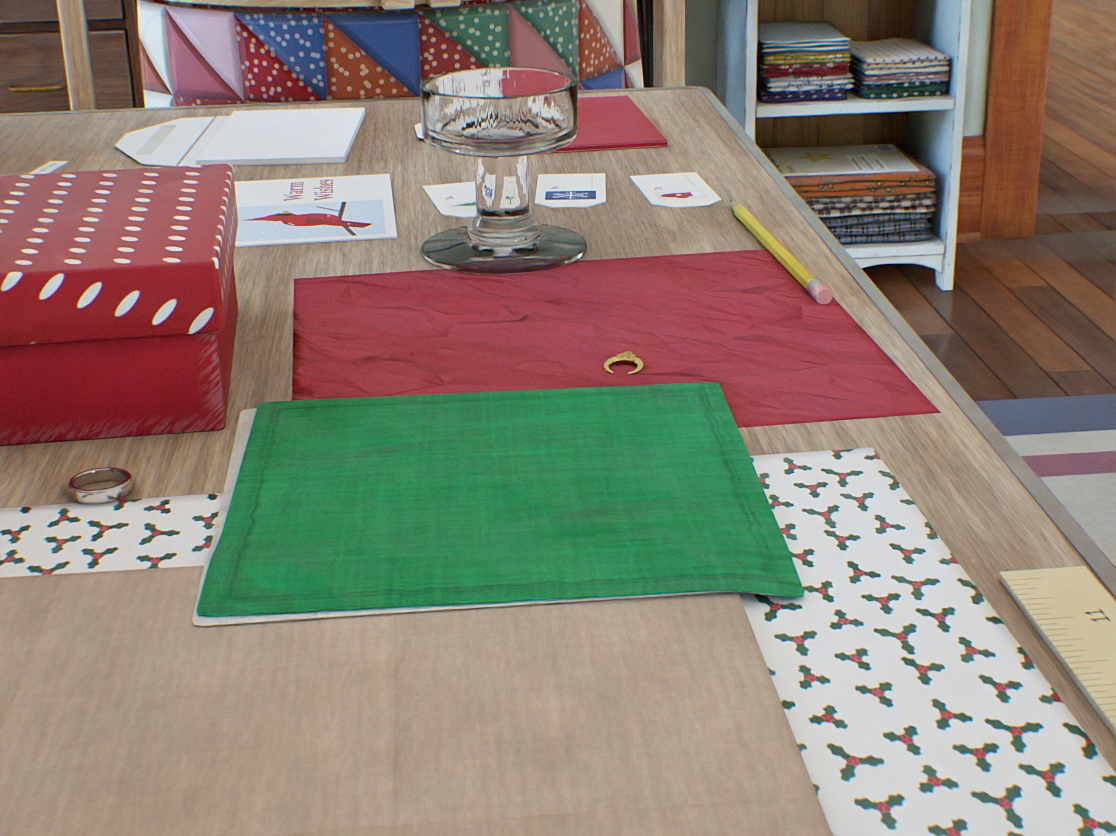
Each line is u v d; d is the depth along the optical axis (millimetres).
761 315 780
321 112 1193
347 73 1370
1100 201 3731
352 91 1377
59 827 421
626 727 457
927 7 3177
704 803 424
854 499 595
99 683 484
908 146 3350
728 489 600
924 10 3196
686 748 447
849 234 3148
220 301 645
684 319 777
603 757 444
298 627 512
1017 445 2490
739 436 644
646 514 580
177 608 524
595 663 488
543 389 700
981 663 490
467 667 488
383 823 419
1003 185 3442
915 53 3057
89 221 694
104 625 515
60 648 503
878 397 683
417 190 1004
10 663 496
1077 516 2267
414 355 741
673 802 425
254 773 441
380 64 1370
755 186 995
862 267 3154
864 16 3255
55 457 646
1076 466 2417
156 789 435
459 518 582
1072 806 426
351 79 1372
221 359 674
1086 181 3892
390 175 1039
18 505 607
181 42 1407
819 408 674
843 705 471
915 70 3033
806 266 848
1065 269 3284
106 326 641
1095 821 420
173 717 467
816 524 577
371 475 618
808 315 779
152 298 640
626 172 1033
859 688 479
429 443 644
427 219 945
